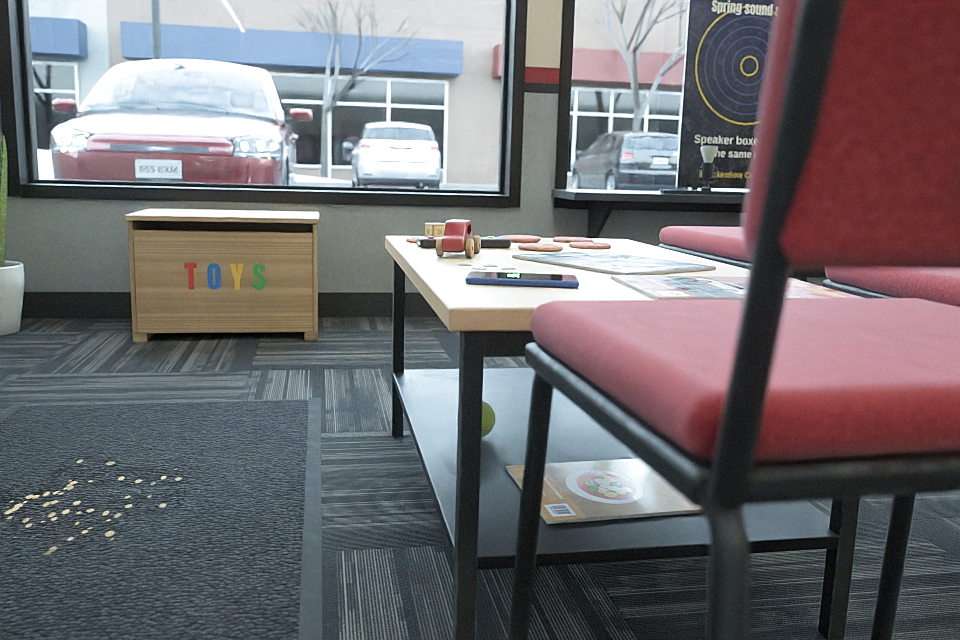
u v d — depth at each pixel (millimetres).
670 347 614
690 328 691
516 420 1563
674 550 1059
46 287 3166
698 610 1195
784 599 1234
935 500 1633
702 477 486
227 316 2857
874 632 995
